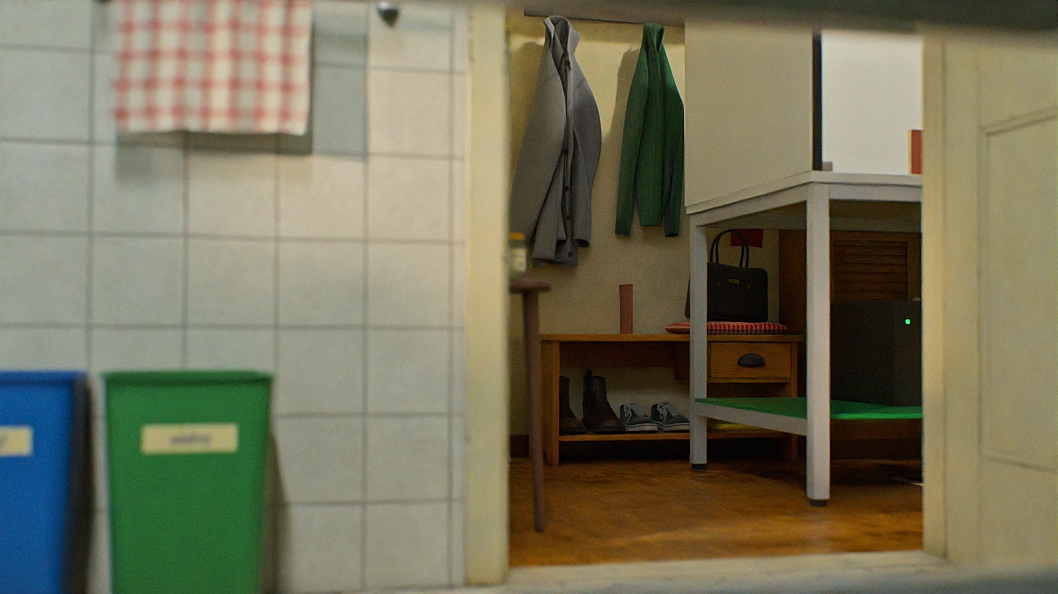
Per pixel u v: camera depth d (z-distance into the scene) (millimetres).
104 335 1985
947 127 2322
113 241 1992
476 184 2126
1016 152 2124
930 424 2447
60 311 1970
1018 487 2099
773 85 3333
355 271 2085
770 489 3458
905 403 3527
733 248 4536
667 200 4399
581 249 4395
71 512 1809
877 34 1116
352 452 2077
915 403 3534
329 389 2070
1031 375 2077
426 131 2119
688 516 2941
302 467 2057
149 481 1724
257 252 2046
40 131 1968
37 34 1970
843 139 4139
